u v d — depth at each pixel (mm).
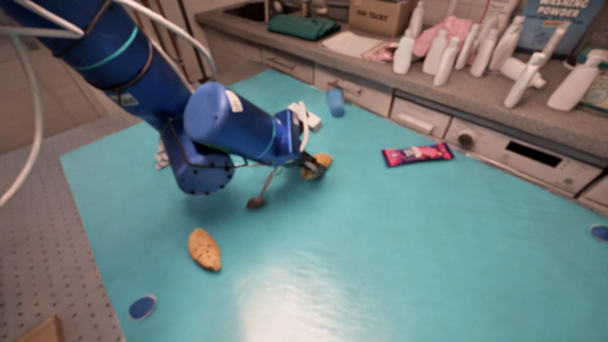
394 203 616
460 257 513
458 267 499
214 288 492
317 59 1074
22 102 1285
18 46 260
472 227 560
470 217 578
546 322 426
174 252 551
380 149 761
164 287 498
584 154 651
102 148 830
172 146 424
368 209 607
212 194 665
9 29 241
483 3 1062
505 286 470
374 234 559
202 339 433
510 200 606
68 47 290
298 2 1698
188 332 441
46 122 1387
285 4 1681
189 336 437
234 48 1561
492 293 462
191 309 467
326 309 456
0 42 1136
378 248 535
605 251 507
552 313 435
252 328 441
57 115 1406
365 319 442
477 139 817
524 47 934
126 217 625
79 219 629
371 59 973
